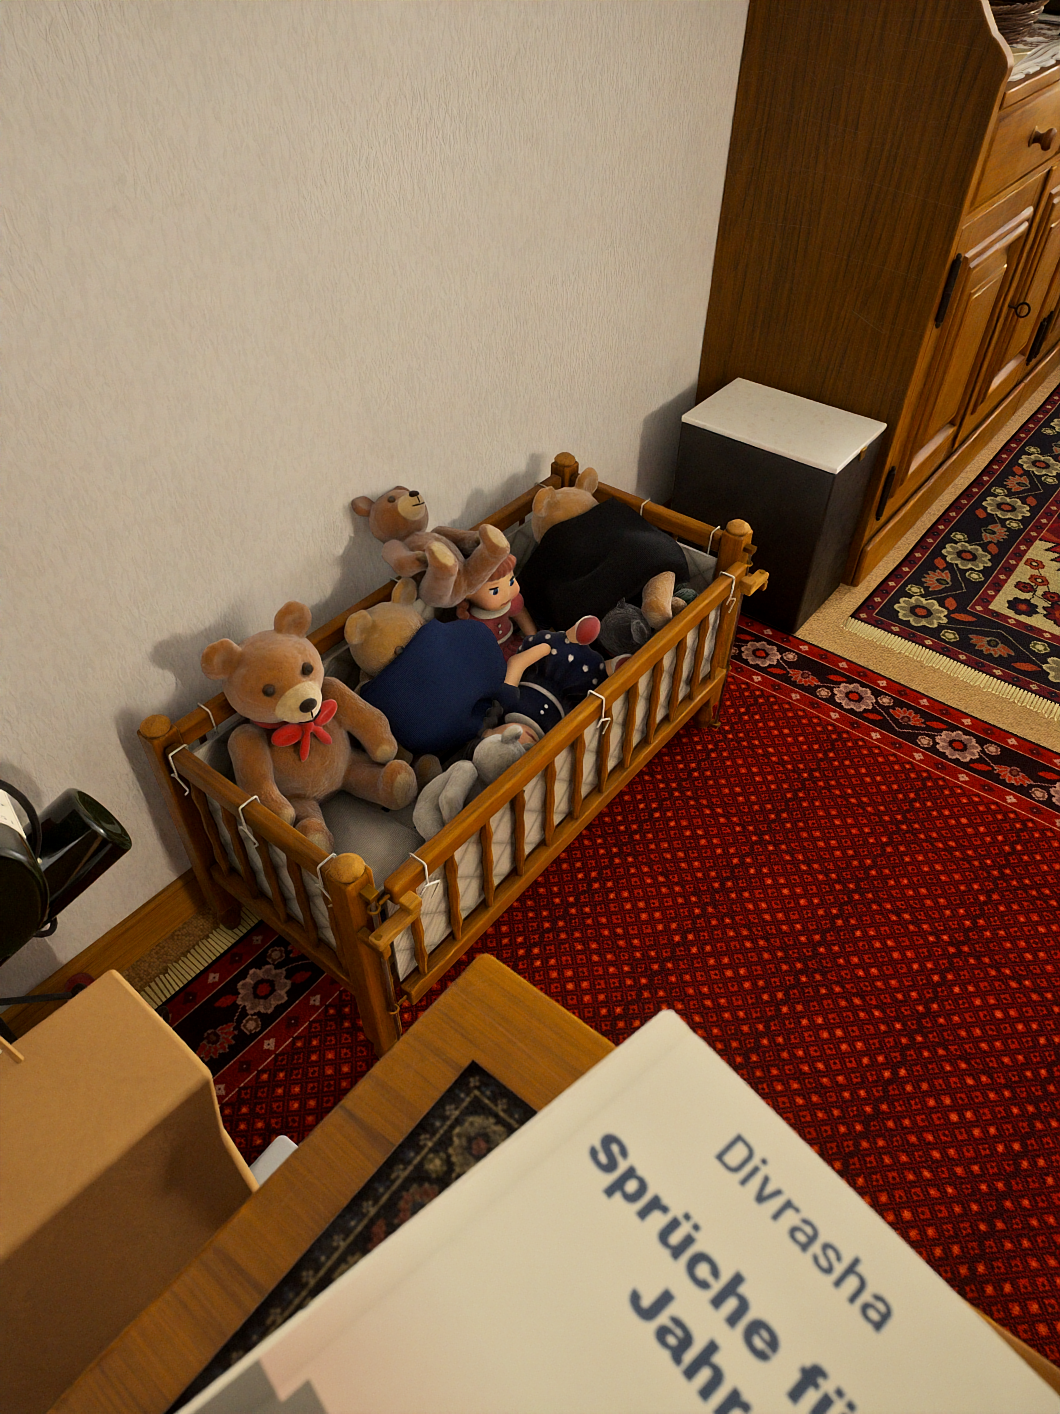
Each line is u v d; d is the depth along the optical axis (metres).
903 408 1.511
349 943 0.901
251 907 1.084
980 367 1.807
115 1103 0.417
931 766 1.422
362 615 1.048
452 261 1.099
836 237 1.431
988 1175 0.996
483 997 0.388
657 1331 0.212
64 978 1.097
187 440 0.922
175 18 0.742
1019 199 1.505
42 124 0.702
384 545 1.117
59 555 0.868
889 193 1.351
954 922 1.223
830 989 1.153
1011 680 1.563
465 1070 0.363
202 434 0.933
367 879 0.843
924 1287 0.218
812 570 1.563
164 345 0.858
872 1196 0.981
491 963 0.400
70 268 0.763
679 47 1.256
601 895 1.253
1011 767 1.421
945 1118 1.040
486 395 1.259
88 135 0.730
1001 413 2.114
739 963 1.179
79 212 0.750
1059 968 1.175
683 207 1.435
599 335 1.409
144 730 0.956
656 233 1.408
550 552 1.245
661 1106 0.248
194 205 0.822
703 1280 0.219
